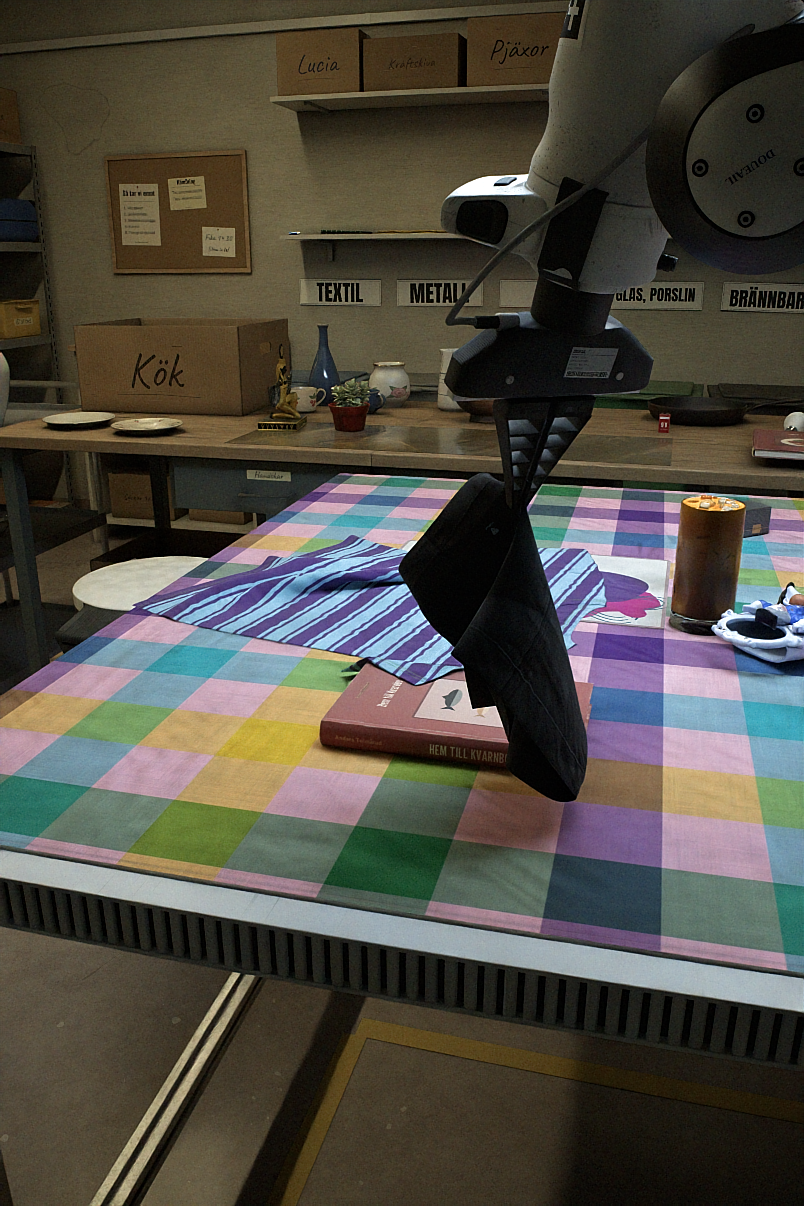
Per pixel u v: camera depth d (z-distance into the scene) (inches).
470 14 154.11
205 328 101.66
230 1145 58.52
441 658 39.98
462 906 24.71
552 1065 64.48
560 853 26.93
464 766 31.62
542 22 142.74
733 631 38.83
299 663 39.73
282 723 34.57
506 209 21.51
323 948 24.13
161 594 47.98
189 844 27.36
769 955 22.85
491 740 31.30
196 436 92.14
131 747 32.84
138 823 28.37
